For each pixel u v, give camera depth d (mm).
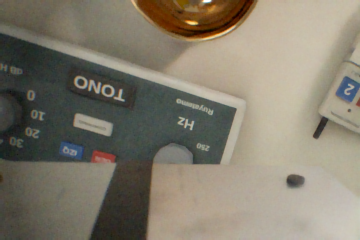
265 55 407
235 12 361
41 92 355
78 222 72
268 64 410
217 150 381
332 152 444
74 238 66
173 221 77
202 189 96
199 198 90
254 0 328
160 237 70
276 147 438
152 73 360
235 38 400
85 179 93
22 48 343
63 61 348
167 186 95
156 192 90
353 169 451
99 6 383
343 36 405
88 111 363
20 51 343
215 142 379
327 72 416
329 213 91
